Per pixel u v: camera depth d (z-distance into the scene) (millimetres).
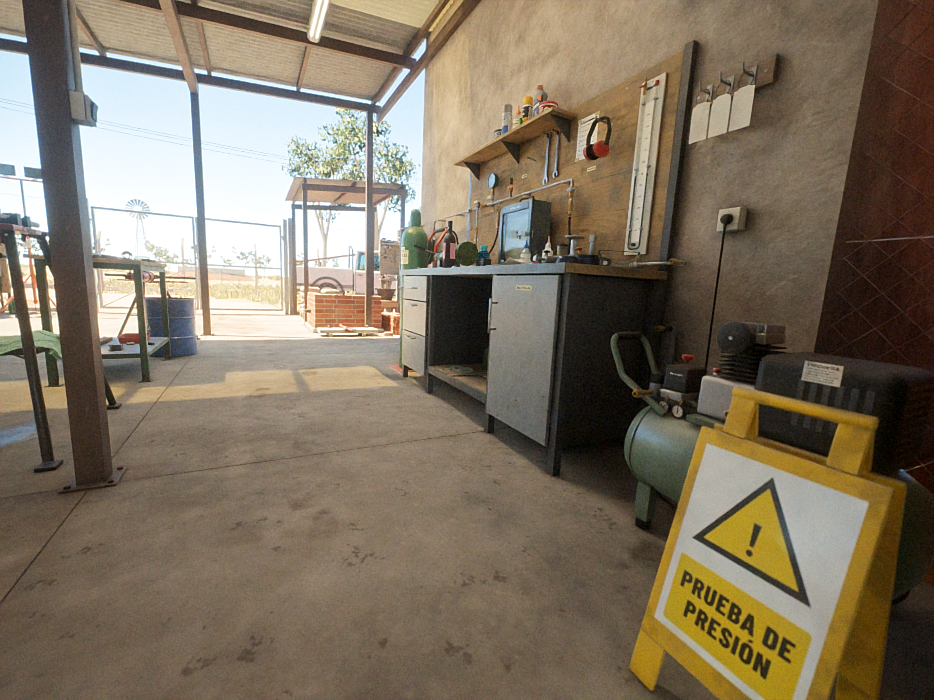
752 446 727
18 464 1560
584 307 1657
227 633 868
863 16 1216
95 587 976
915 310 1699
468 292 2931
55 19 1215
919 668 865
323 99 5268
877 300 1513
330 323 5932
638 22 1909
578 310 1645
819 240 1327
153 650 821
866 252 1409
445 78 3773
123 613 906
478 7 3204
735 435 755
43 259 2488
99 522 1227
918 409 852
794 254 1389
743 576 696
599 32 2121
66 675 762
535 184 2584
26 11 1186
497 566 1119
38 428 1532
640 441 1292
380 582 1038
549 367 1642
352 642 861
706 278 1662
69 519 1235
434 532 1259
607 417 1825
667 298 1821
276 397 2598
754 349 1094
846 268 1361
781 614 642
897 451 829
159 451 1733
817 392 913
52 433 1866
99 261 2580
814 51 1323
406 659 828
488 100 3115
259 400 2518
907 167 1449
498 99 2991
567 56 2337
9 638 832
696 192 1687
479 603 985
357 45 4108
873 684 700
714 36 1603
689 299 1729
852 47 1240
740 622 685
